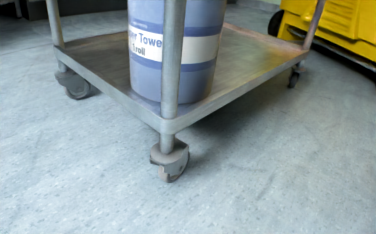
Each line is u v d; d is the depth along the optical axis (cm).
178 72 28.0
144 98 39.4
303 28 117.7
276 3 254.7
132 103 35.4
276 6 255.6
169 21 24.1
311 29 69.5
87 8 153.1
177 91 29.8
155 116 32.4
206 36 33.7
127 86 42.3
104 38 61.4
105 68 47.8
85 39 57.4
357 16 85.2
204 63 36.6
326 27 98.2
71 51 54.2
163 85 28.9
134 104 35.1
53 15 47.3
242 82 44.5
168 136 33.7
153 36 32.5
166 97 29.7
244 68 56.4
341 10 91.0
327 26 97.7
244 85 44.8
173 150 36.9
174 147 37.5
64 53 47.7
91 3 153.4
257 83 49.8
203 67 36.9
